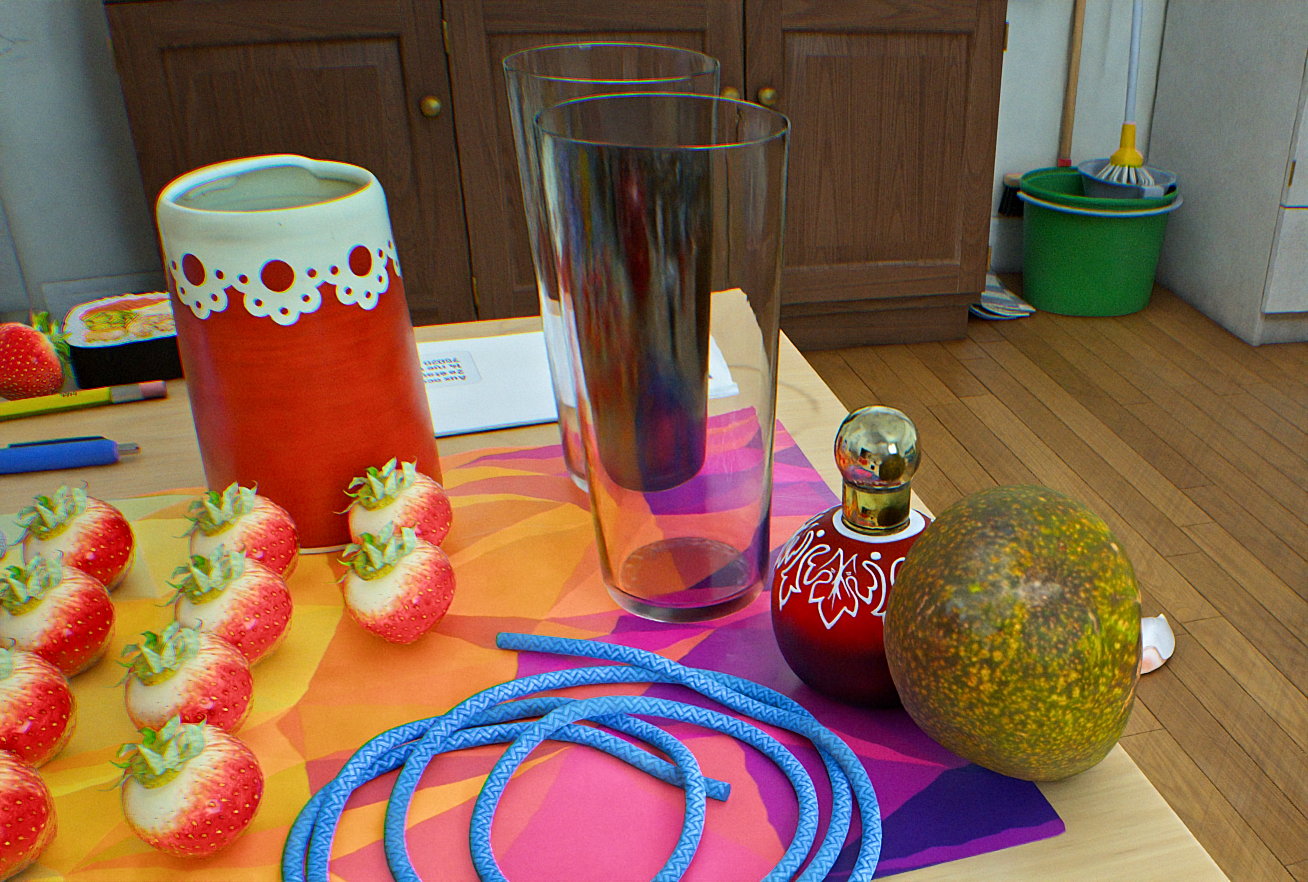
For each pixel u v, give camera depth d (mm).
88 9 2148
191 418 557
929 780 399
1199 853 384
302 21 1943
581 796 375
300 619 438
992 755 357
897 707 427
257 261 412
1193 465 2389
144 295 607
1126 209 2838
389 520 444
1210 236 2991
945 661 337
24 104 2187
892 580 390
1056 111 3017
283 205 466
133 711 358
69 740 370
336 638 431
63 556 384
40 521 416
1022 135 3019
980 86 2452
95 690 398
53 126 2228
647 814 374
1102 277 2926
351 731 393
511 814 370
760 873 360
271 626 399
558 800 374
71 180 2291
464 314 2313
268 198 462
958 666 336
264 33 1930
